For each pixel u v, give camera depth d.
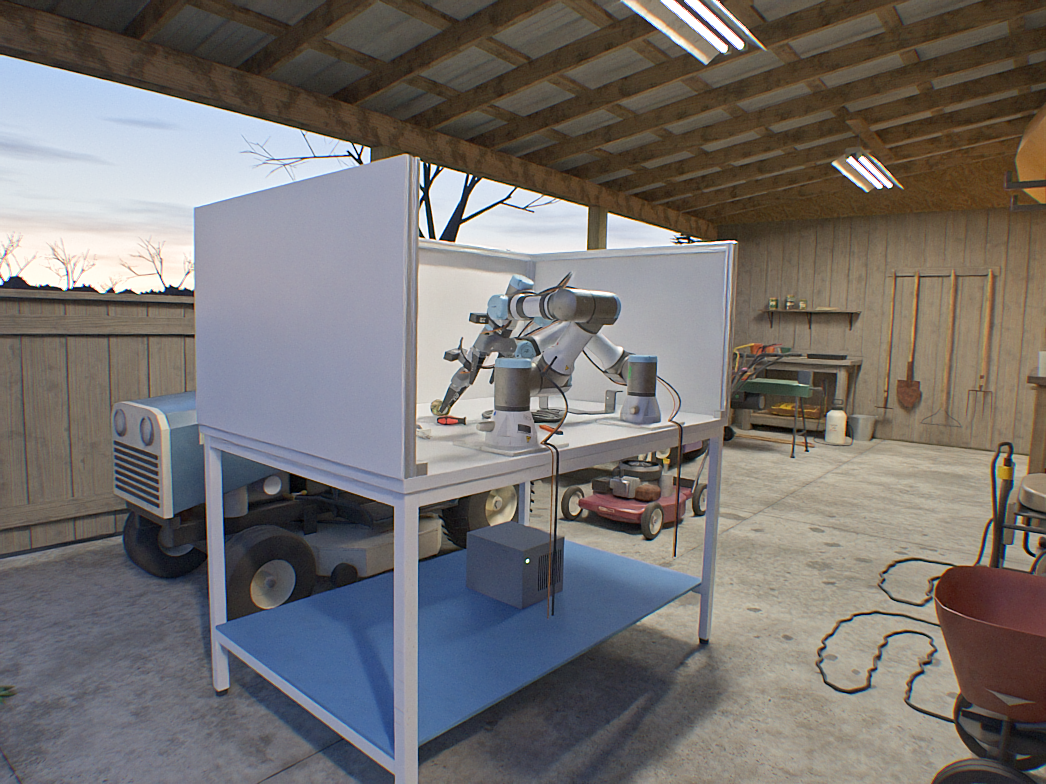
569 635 1.937
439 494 1.351
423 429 1.783
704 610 2.375
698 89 4.540
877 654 2.292
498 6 3.285
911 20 3.799
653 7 2.713
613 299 1.584
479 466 1.417
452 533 3.156
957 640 1.405
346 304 1.351
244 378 1.665
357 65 3.836
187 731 1.768
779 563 3.250
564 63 3.804
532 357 1.961
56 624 2.346
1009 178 3.946
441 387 2.565
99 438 3.228
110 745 1.684
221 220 1.708
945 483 5.108
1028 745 1.423
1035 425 3.910
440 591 2.234
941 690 2.071
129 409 2.373
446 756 1.716
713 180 6.512
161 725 1.787
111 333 3.199
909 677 2.155
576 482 4.881
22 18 2.702
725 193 7.081
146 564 2.720
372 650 1.809
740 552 3.405
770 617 2.622
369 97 3.964
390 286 1.253
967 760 1.356
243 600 2.249
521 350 1.949
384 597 2.169
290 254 1.486
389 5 3.253
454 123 4.923
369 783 1.598
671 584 2.349
